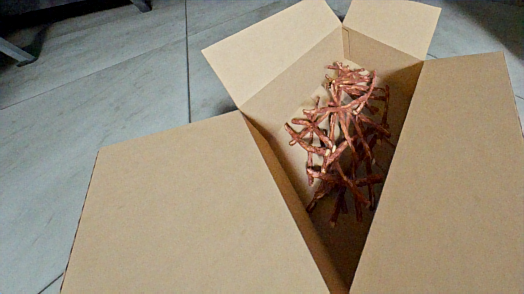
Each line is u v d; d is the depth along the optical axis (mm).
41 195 285
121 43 703
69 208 269
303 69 359
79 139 364
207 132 195
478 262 95
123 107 428
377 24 391
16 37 815
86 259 94
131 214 116
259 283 111
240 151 190
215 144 186
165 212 123
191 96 444
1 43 569
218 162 170
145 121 390
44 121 407
